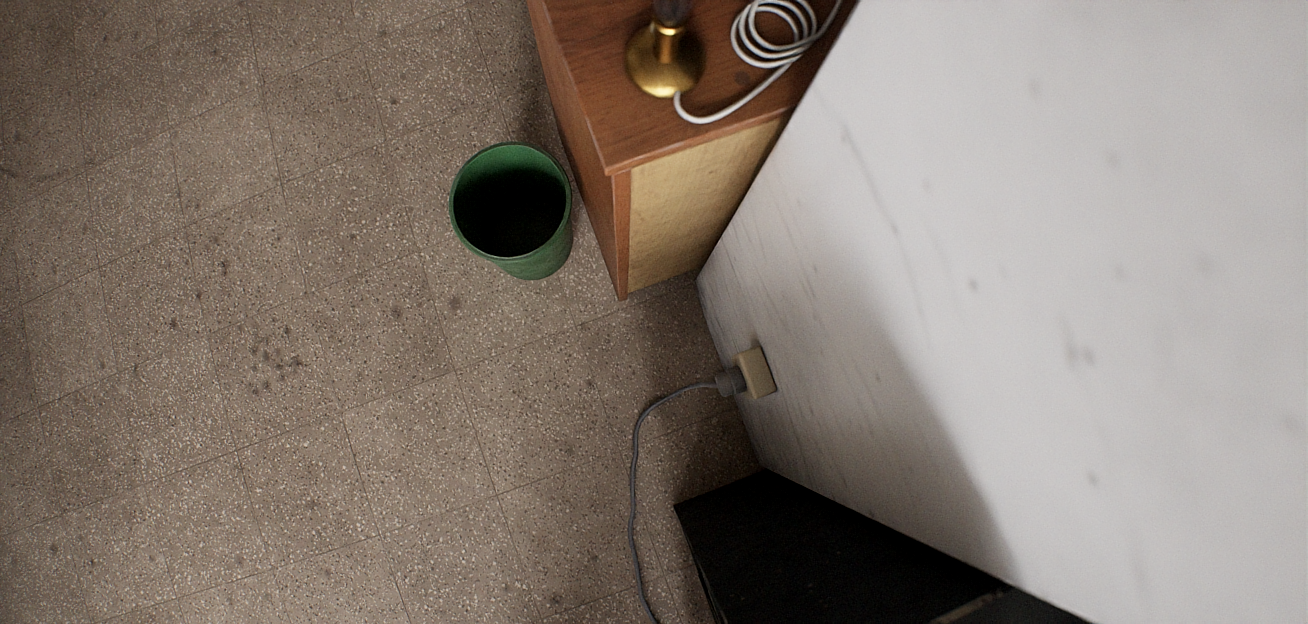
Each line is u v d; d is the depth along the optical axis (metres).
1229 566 0.198
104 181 1.292
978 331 0.337
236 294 1.255
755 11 0.540
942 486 0.443
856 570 0.550
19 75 1.335
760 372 0.853
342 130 1.304
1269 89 0.140
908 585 0.475
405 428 1.219
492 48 1.328
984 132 0.275
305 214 1.278
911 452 0.482
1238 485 0.187
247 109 1.313
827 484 0.762
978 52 0.258
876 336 0.480
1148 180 0.192
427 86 1.316
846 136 0.415
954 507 0.433
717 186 0.689
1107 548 0.271
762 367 0.854
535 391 1.230
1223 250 0.171
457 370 1.235
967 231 0.317
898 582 0.488
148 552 1.180
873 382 0.516
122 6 1.357
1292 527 0.168
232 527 1.190
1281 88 0.137
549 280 1.259
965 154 0.296
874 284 0.453
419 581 1.179
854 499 0.671
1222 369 0.183
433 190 1.284
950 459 0.418
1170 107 0.174
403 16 1.341
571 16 0.539
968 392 0.368
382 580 1.178
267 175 1.291
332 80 1.320
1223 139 0.159
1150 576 0.243
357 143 1.299
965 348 0.357
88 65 1.335
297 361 1.237
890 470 0.539
